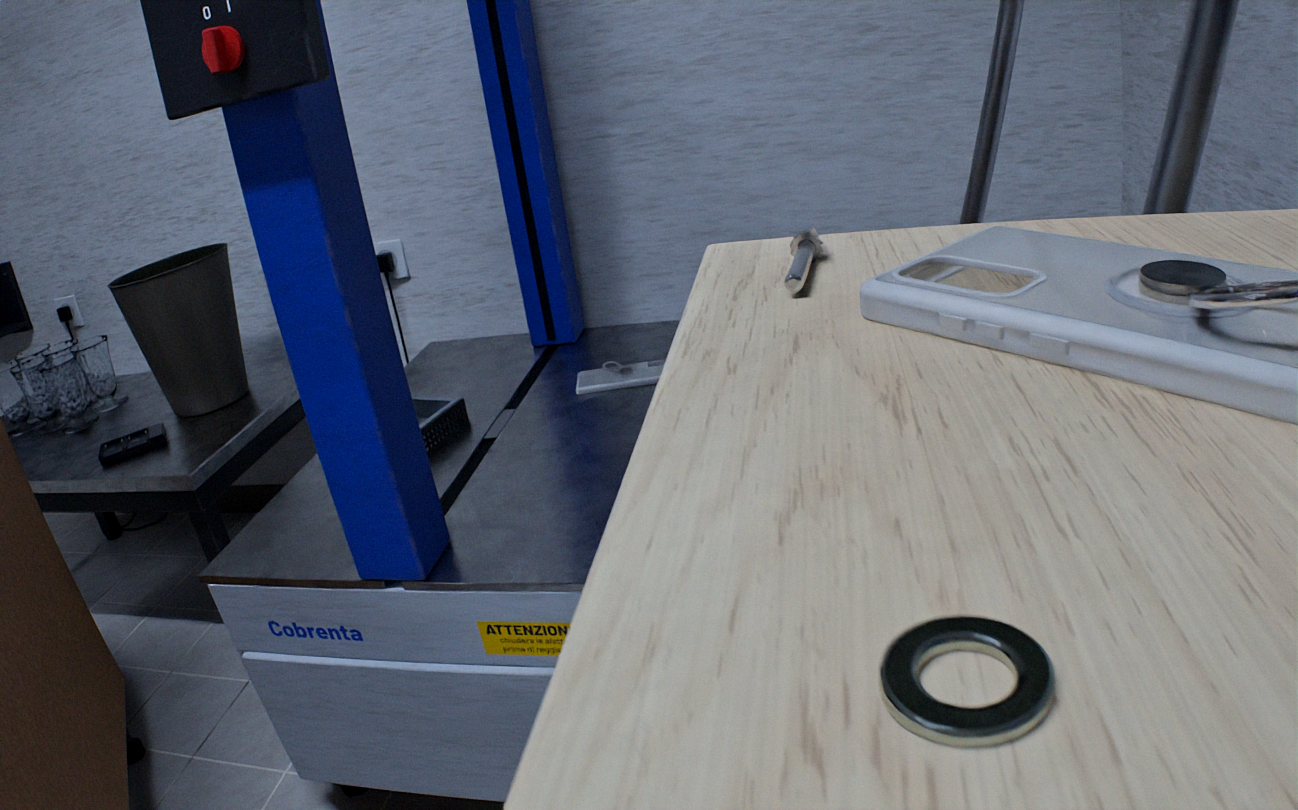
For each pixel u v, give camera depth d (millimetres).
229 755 1334
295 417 1705
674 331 1604
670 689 116
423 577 956
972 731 96
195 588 1852
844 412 186
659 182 1629
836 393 196
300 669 1044
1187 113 343
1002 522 139
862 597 128
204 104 726
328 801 1223
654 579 141
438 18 1561
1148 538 126
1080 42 1369
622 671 121
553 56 1558
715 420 192
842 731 104
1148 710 95
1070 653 108
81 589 1906
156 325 1487
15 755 767
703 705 112
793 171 1574
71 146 1814
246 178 783
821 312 247
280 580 1002
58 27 1688
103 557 2046
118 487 1380
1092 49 1369
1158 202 365
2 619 881
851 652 117
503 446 1257
